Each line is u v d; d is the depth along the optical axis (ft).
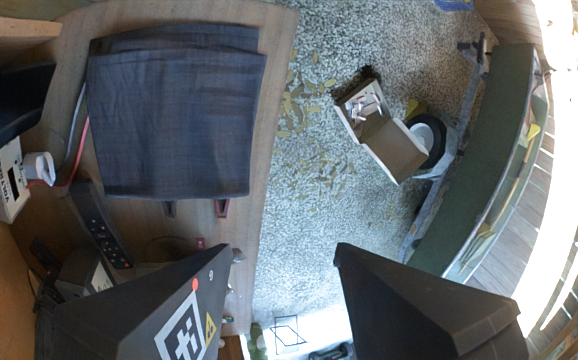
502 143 2.722
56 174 0.527
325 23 3.132
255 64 0.668
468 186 3.594
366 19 3.277
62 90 0.412
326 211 5.288
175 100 0.622
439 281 0.165
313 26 3.105
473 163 3.538
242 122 0.755
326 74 3.629
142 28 0.463
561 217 2.990
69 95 0.440
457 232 3.622
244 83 0.689
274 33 0.645
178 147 0.707
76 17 0.290
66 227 0.635
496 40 4.535
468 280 6.336
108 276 0.800
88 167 0.599
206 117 0.688
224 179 0.813
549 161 3.575
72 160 0.551
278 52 0.685
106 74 0.467
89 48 0.400
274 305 6.764
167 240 0.891
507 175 4.610
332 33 3.262
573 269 1.938
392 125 4.282
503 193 4.803
